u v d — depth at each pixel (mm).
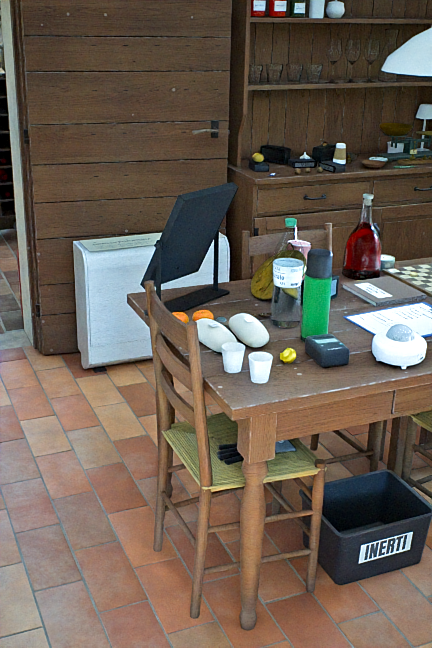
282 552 2656
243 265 2833
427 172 4191
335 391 2060
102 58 3569
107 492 2950
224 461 2315
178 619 2364
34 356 4015
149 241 3766
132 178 3806
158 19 3577
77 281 3767
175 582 2511
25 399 3596
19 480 3008
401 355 2152
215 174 3918
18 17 3465
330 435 3363
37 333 4039
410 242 4286
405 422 2972
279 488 2758
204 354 2240
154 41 3607
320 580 2533
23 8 3402
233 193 2506
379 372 2159
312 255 2230
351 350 2288
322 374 2140
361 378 2123
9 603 2409
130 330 3796
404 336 2173
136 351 3851
